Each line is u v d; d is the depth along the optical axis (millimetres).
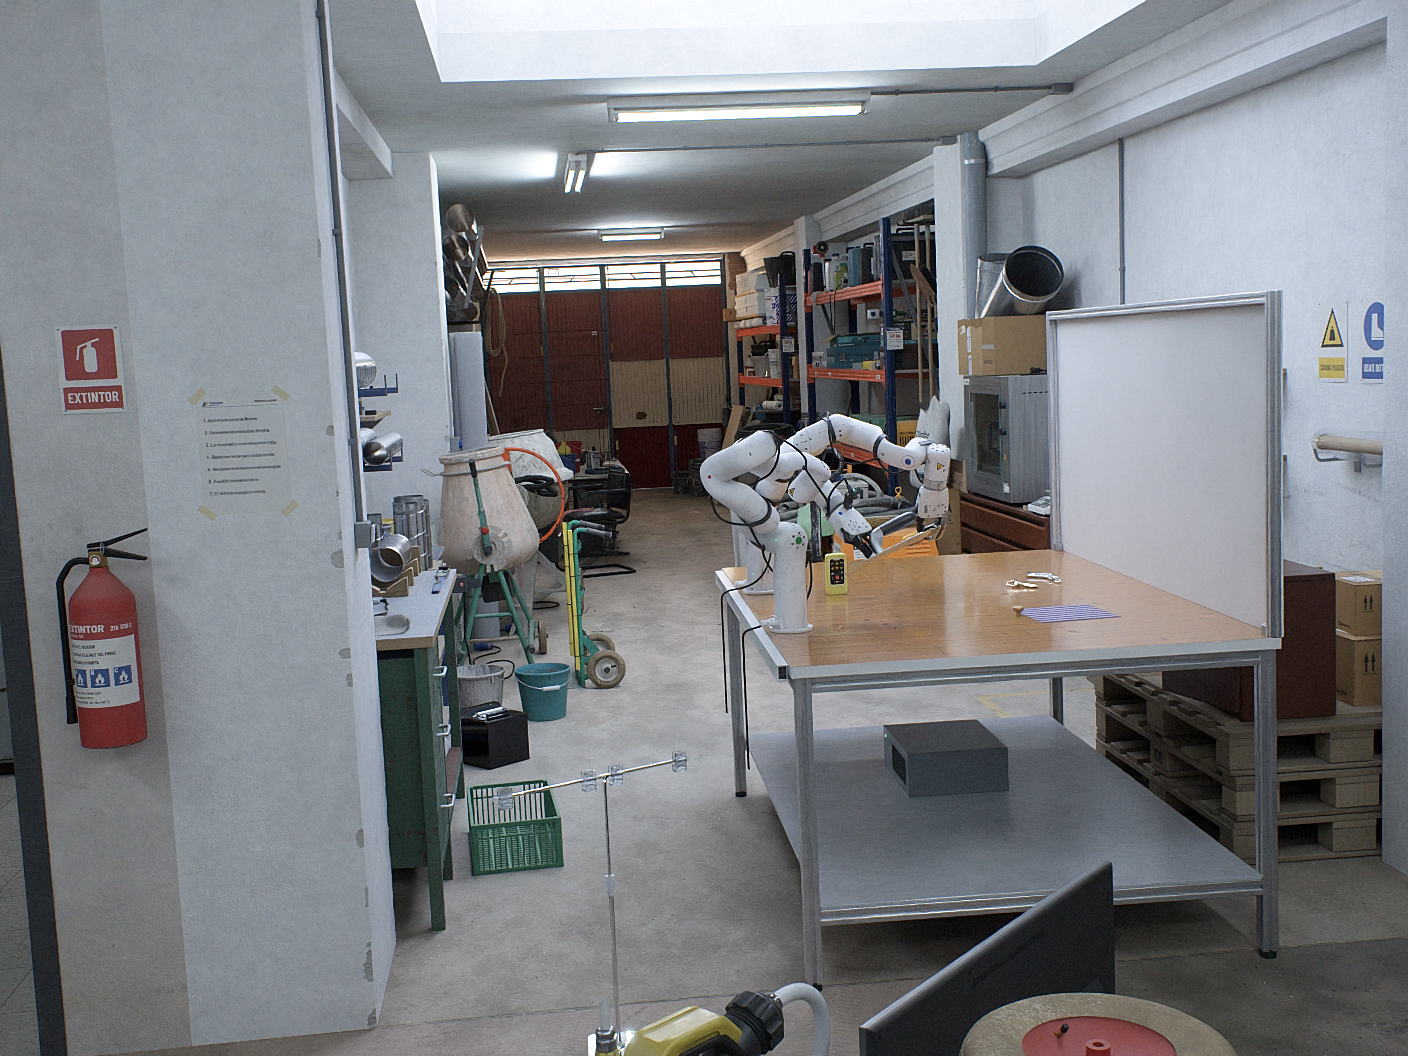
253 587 3888
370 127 7619
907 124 8621
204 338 3809
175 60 3733
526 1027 4004
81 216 3748
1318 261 5861
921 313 10755
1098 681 6048
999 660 4064
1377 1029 3790
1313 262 5898
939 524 5162
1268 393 4049
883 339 10708
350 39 5718
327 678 3933
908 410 12329
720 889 4950
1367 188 5501
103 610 3695
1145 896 4186
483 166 9609
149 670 3882
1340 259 5704
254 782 3941
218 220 3783
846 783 5240
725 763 6447
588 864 5253
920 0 6842
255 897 3974
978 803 4950
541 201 11916
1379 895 4661
